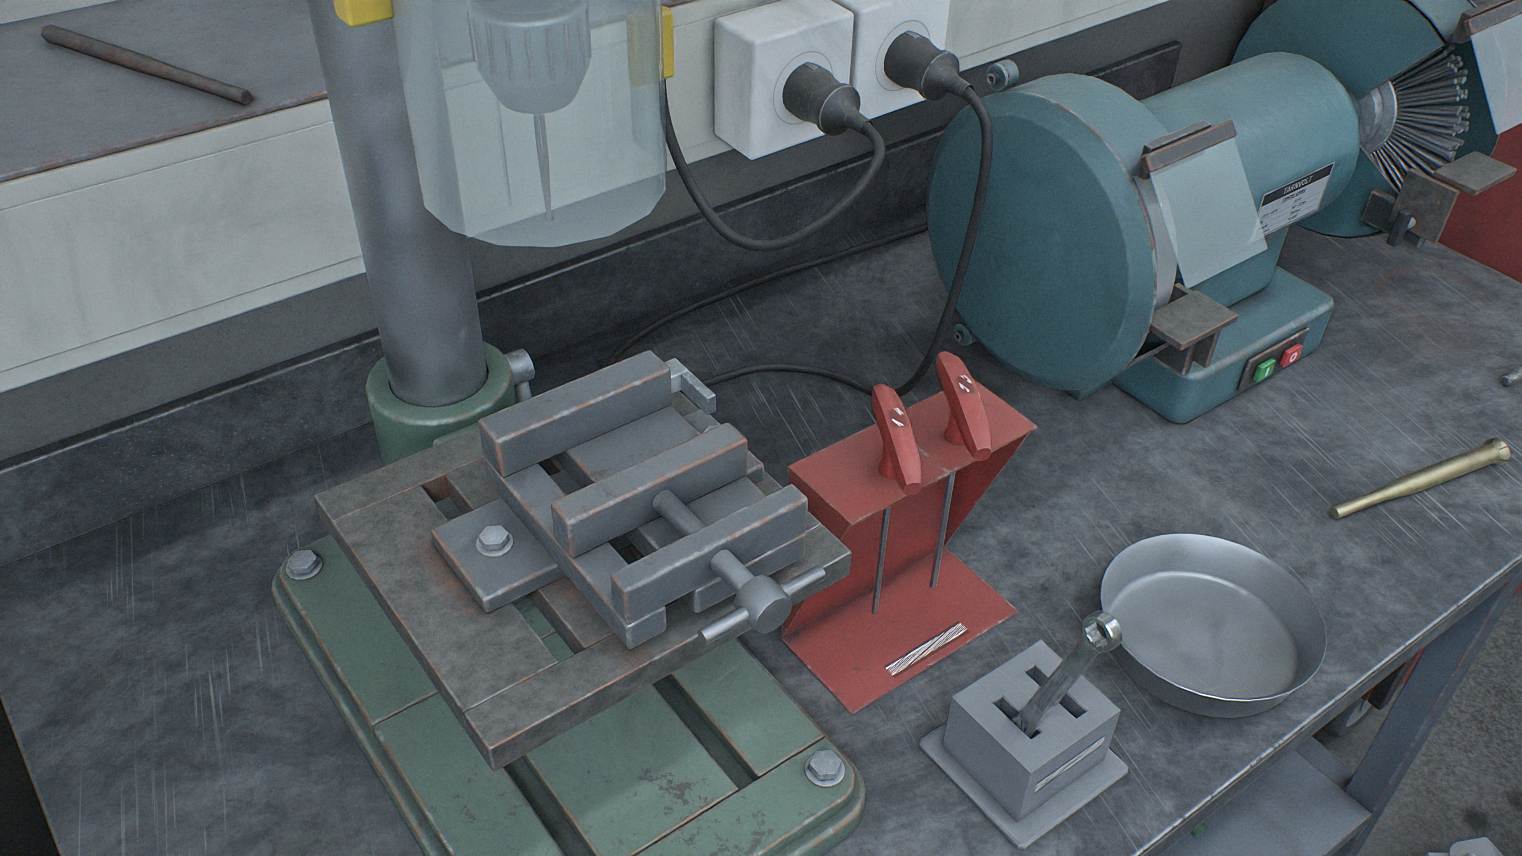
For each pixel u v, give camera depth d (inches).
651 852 29.20
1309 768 64.72
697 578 23.85
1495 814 71.05
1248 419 43.35
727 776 30.76
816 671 34.76
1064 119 35.13
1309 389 44.65
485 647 24.42
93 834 30.71
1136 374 43.31
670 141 33.05
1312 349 45.83
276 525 38.44
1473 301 48.90
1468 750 74.15
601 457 26.75
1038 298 37.89
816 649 35.33
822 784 30.56
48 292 26.79
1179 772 32.78
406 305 28.50
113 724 33.03
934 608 36.56
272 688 33.98
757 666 33.24
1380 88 44.25
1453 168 42.92
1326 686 34.97
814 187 48.61
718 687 32.70
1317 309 44.55
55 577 36.69
